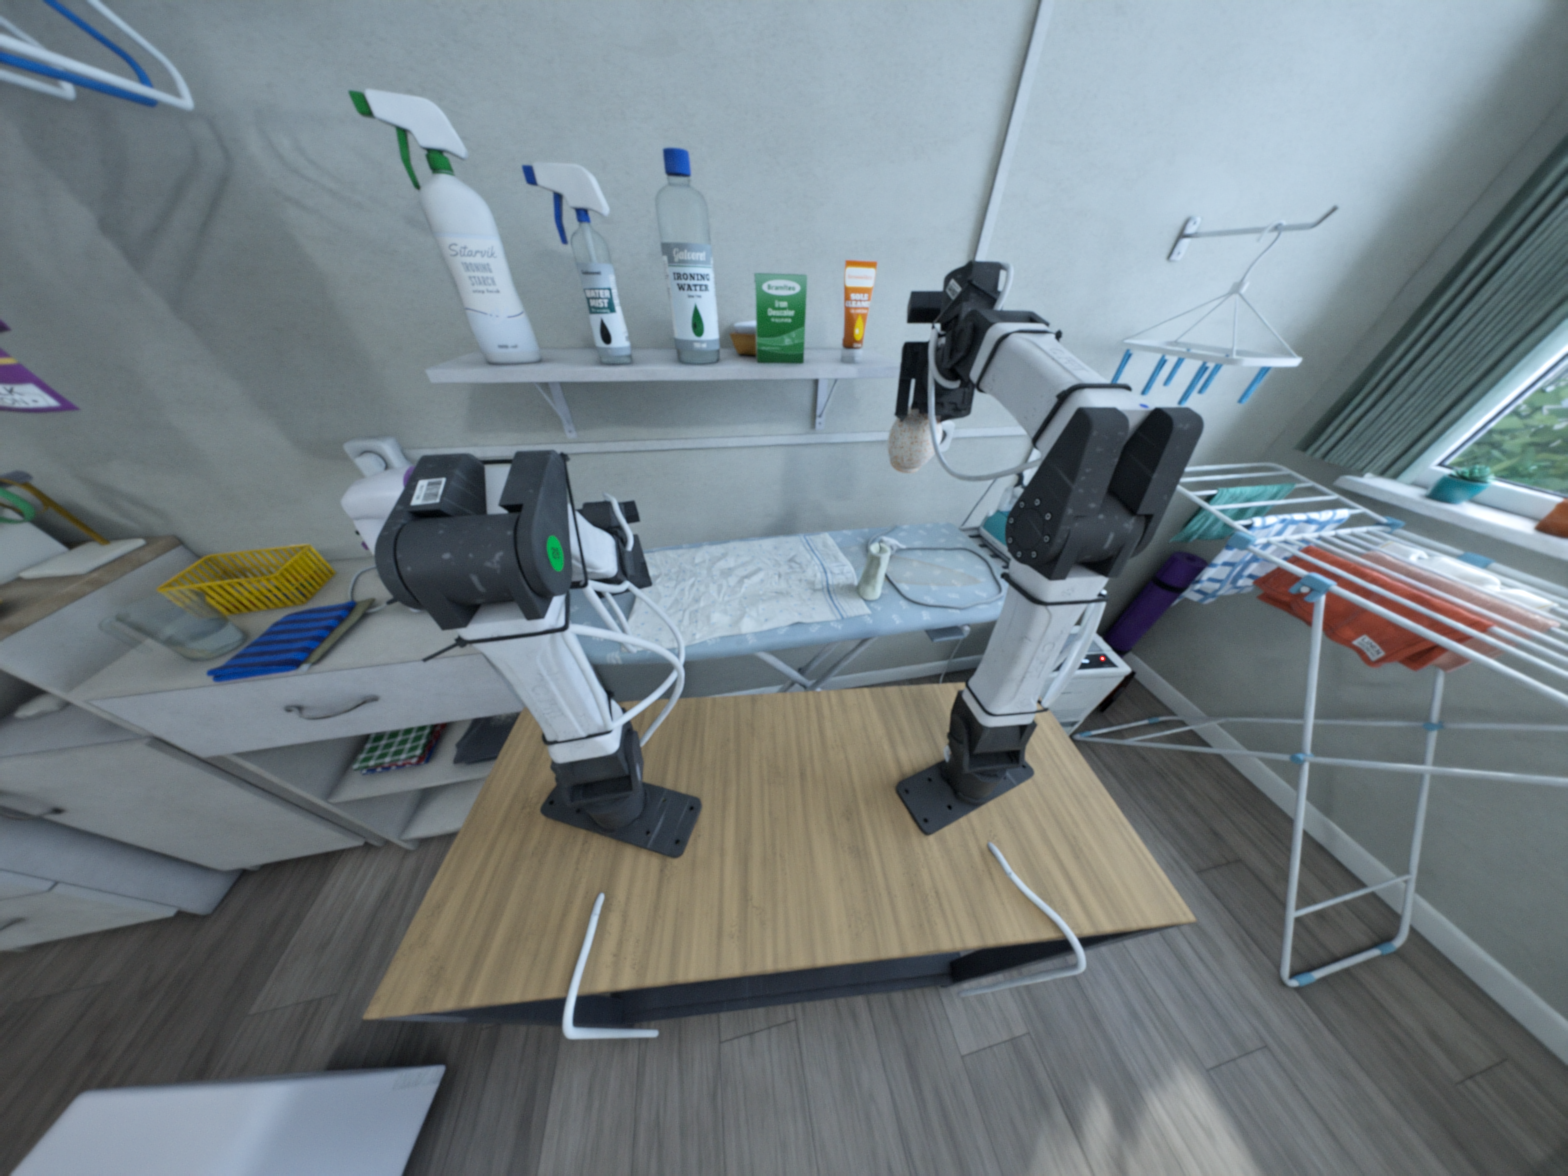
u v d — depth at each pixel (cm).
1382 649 86.0
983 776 47.3
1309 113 75.7
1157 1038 95.0
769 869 45.0
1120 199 78.6
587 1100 85.6
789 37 57.6
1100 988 101.6
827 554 92.8
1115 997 100.3
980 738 43.6
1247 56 68.8
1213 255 88.9
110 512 78.4
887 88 62.7
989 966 76.7
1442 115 80.3
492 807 49.4
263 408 72.8
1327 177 83.4
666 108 59.5
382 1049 90.4
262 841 104.2
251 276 62.0
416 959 38.4
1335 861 125.9
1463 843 104.5
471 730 112.3
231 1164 53.3
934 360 49.4
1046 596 33.7
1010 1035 94.8
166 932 105.1
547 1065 89.3
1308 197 85.2
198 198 56.3
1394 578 90.4
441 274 66.2
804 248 73.6
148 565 78.8
